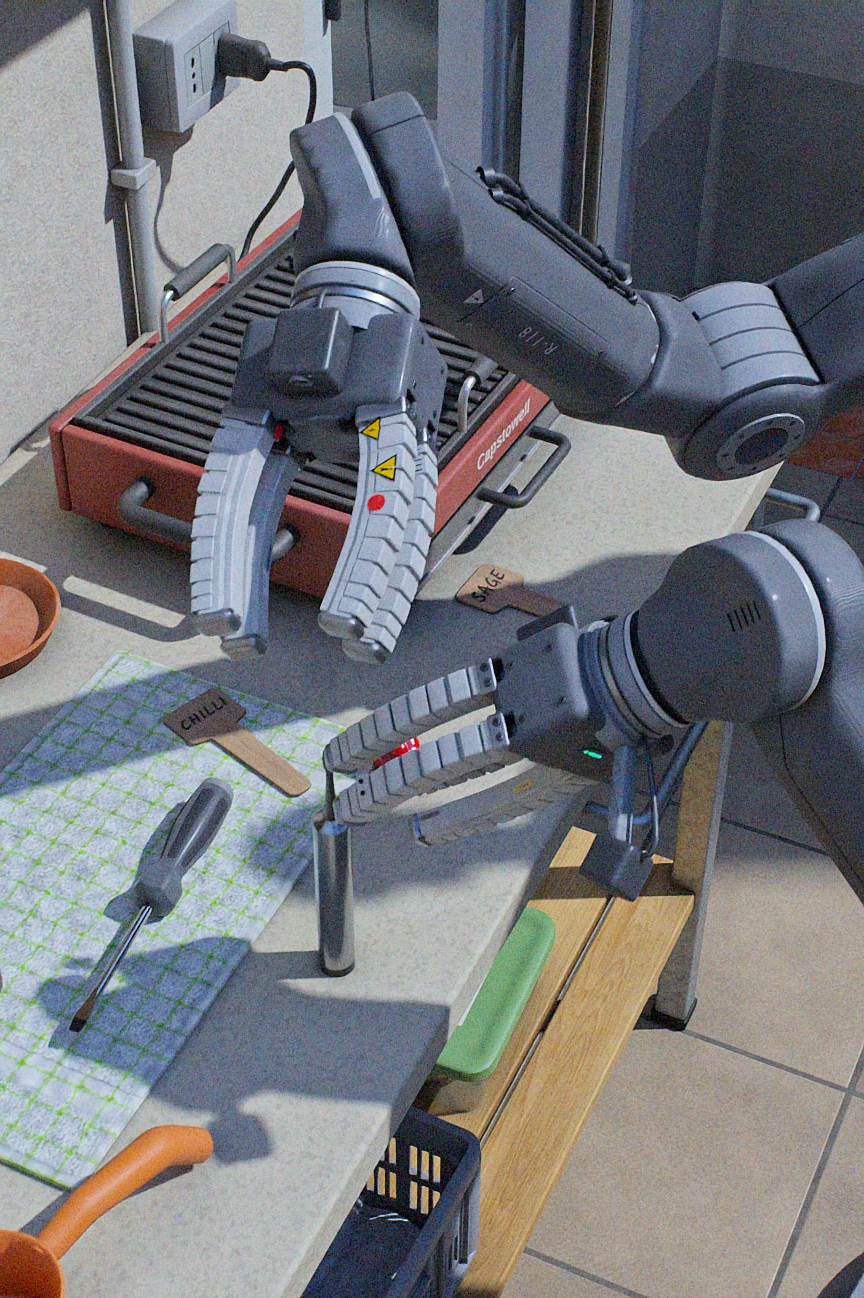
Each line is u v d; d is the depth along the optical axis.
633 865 0.950
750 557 0.915
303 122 1.906
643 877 0.958
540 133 2.915
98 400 1.459
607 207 2.941
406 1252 1.738
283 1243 1.042
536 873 1.261
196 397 1.475
